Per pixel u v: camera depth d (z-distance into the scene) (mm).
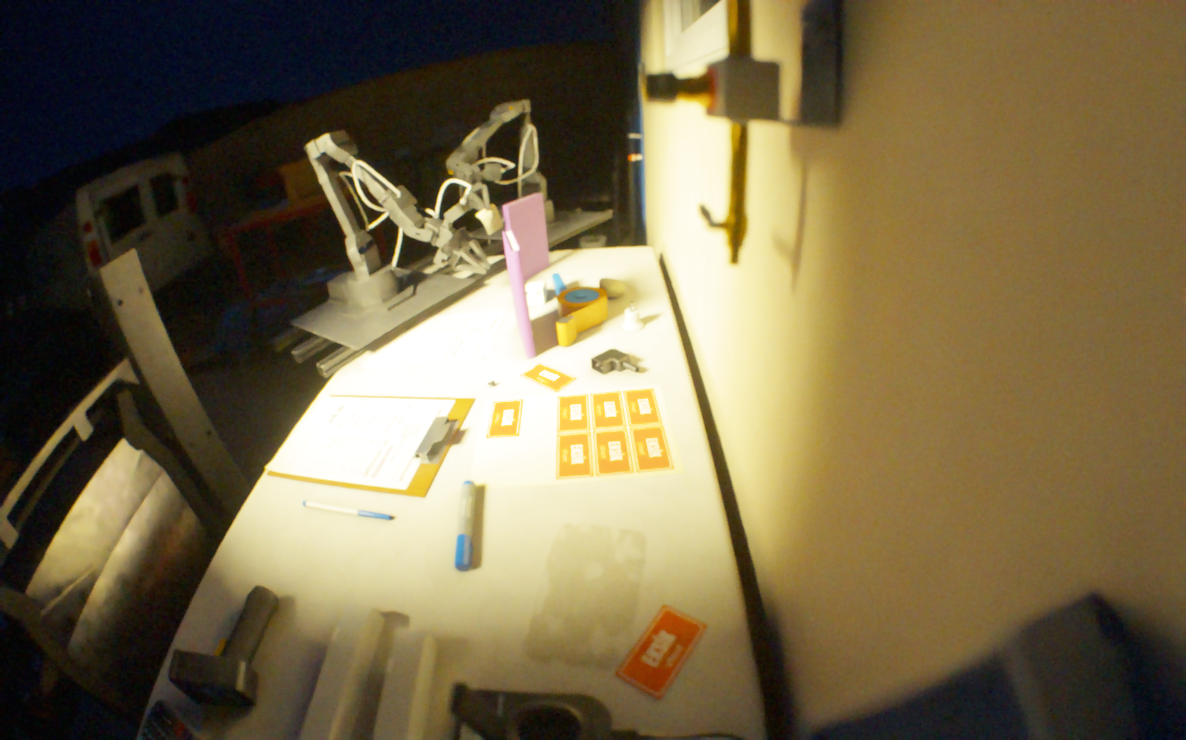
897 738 83
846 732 94
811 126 247
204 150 4334
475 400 777
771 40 318
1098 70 56
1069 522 98
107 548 533
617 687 384
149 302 743
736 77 232
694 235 829
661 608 452
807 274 336
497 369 855
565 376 820
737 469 601
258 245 5017
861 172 230
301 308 2648
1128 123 54
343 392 823
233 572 472
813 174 298
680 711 359
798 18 256
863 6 174
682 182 910
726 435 663
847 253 266
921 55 144
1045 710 60
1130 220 65
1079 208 86
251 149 4479
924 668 172
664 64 1154
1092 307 88
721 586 469
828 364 311
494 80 4360
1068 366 102
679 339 914
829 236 289
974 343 155
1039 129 93
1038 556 112
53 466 474
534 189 1492
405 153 4651
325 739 291
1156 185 51
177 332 3294
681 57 890
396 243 4492
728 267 593
